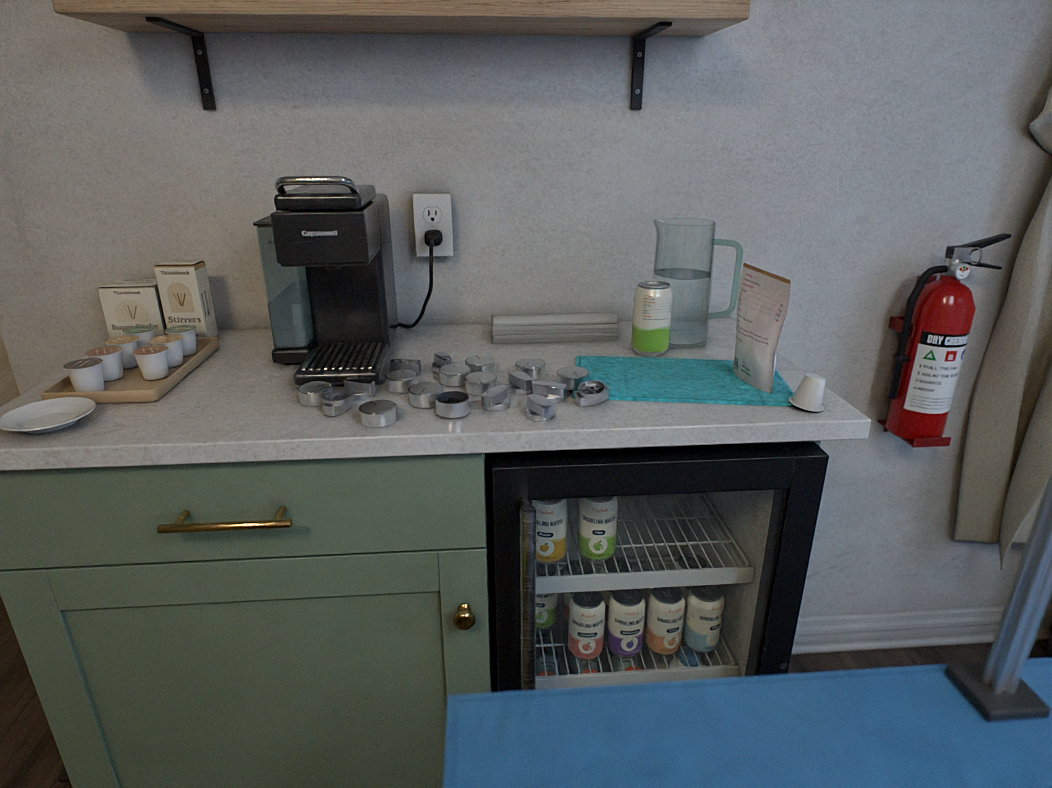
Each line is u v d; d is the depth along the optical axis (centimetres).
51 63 111.2
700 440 88.4
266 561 92.7
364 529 91.9
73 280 124.6
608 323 121.3
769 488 95.0
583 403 93.1
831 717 60.2
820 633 170.8
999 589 171.3
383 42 113.7
